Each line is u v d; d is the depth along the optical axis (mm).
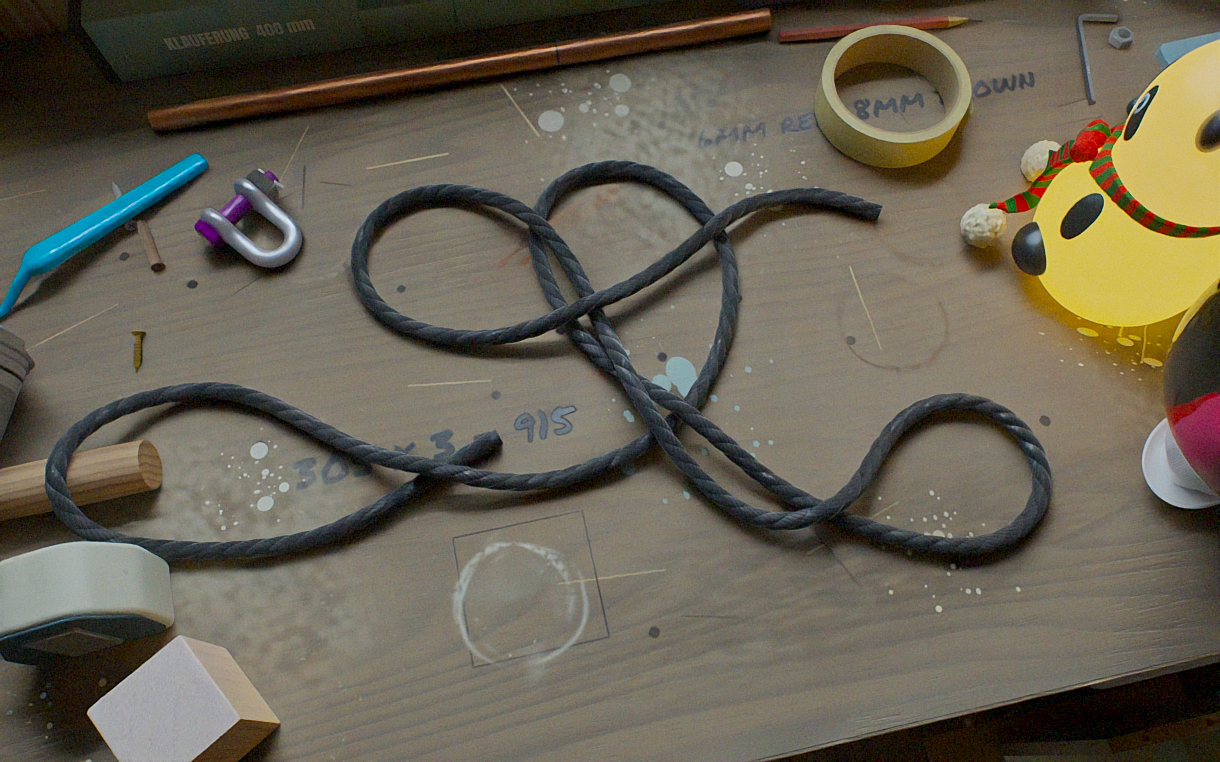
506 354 511
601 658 449
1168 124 409
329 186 554
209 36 564
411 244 538
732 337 513
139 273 533
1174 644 448
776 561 466
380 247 538
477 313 521
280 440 494
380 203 549
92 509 480
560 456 488
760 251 534
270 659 451
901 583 461
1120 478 480
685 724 437
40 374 510
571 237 539
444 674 447
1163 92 415
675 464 474
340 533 464
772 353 509
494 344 505
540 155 561
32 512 465
